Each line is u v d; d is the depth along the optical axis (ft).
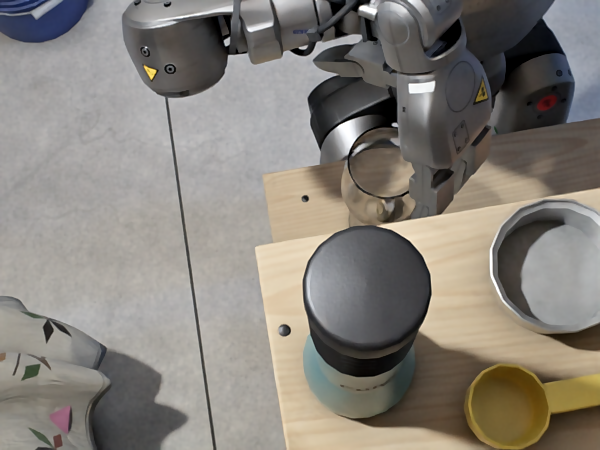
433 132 2.429
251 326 6.141
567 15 6.601
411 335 1.167
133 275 6.258
